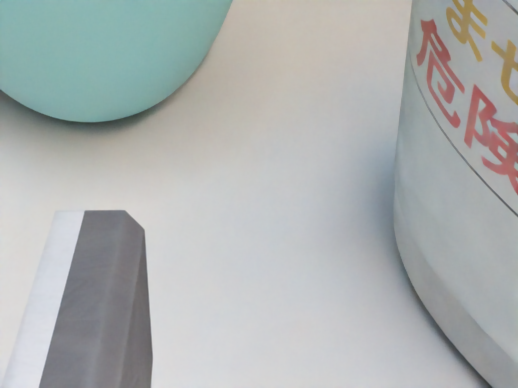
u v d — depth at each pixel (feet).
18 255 0.971
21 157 1.017
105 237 0.441
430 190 0.799
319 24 1.061
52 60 0.884
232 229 0.967
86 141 1.020
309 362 0.906
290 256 0.951
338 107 1.017
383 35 1.049
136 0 0.839
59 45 0.867
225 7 0.934
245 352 0.915
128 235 0.448
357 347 0.909
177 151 1.008
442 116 0.738
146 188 0.993
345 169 0.986
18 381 0.364
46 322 0.393
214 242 0.963
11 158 1.018
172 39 0.896
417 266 0.880
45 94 0.931
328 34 1.055
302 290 0.936
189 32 0.904
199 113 1.025
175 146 1.010
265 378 0.903
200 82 1.041
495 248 0.755
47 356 0.375
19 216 0.989
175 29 0.888
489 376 0.858
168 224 0.974
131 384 0.407
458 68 0.694
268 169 0.992
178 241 0.966
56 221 0.454
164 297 0.943
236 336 0.922
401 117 0.833
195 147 1.008
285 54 1.048
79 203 0.991
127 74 0.908
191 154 1.005
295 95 1.026
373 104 1.015
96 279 0.415
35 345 0.381
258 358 0.911
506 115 0.670
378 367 0.900
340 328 0.918
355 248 0.950
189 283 0.947
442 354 0.901
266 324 0.924
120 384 0.376
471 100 0.696
